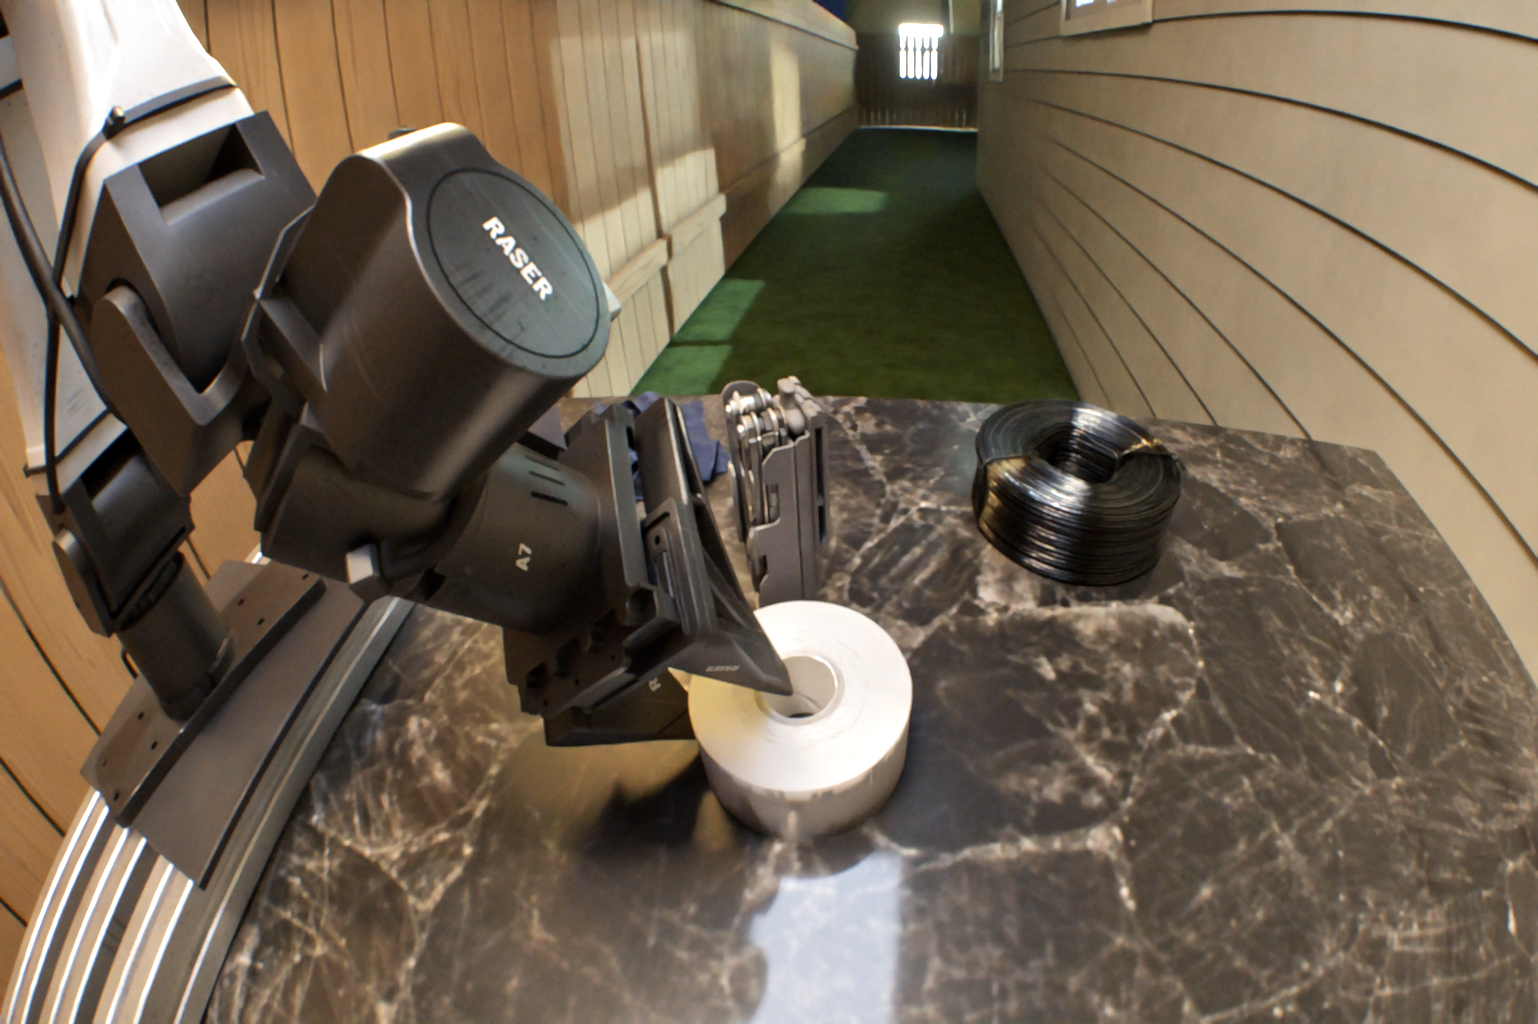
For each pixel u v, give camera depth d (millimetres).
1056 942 214
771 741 247
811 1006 203
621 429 227
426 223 95
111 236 72
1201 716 286
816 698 296
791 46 4380
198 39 403
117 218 70
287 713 239
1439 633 305
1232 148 934
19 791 261
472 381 107
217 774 206
